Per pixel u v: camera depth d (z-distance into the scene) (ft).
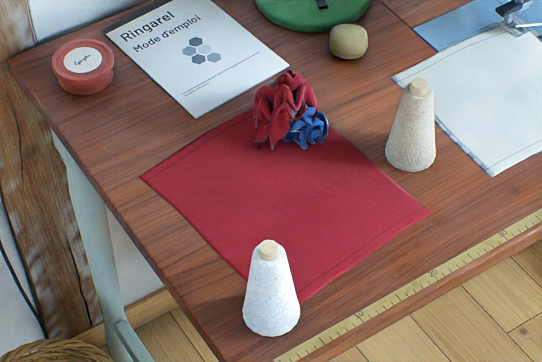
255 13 4.632
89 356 5.370
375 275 3.712
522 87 4.288
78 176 4.890
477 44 4.478
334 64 4.416
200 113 4.222
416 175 4.013
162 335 6.448
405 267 3.733
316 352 3.510
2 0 4.332
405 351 6.362
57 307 5.905
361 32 4.329
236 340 3.543
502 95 4.280
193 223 3.866
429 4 4.662
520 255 6.823
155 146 4.120
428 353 6.352
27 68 4.414
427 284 3.684
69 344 5.354
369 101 4.273
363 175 4.012
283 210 3.904
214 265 3.745
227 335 3.556
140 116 4.227
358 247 3.789
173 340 6.425
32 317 5.884
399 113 3.893
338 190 3.965
